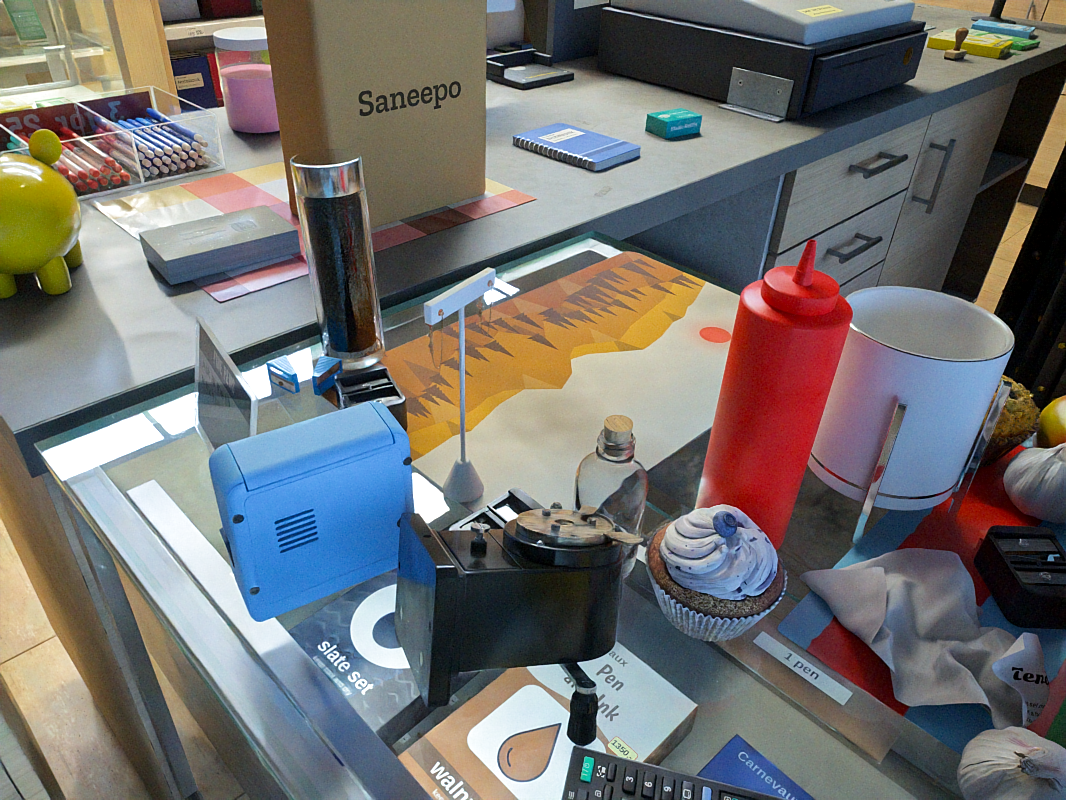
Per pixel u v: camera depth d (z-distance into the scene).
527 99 1.299
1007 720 0.383
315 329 0.685
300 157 0.553
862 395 0.444
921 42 1.406
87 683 1.234
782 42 1.213
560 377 0.619
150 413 0.579
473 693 0.865
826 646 0.418
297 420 0.761
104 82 3.844
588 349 0.655
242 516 0.375
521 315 0.698
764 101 1.261
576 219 0.889
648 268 0.786
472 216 0.882
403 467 0.415
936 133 1.574
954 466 0.456
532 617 0.362
